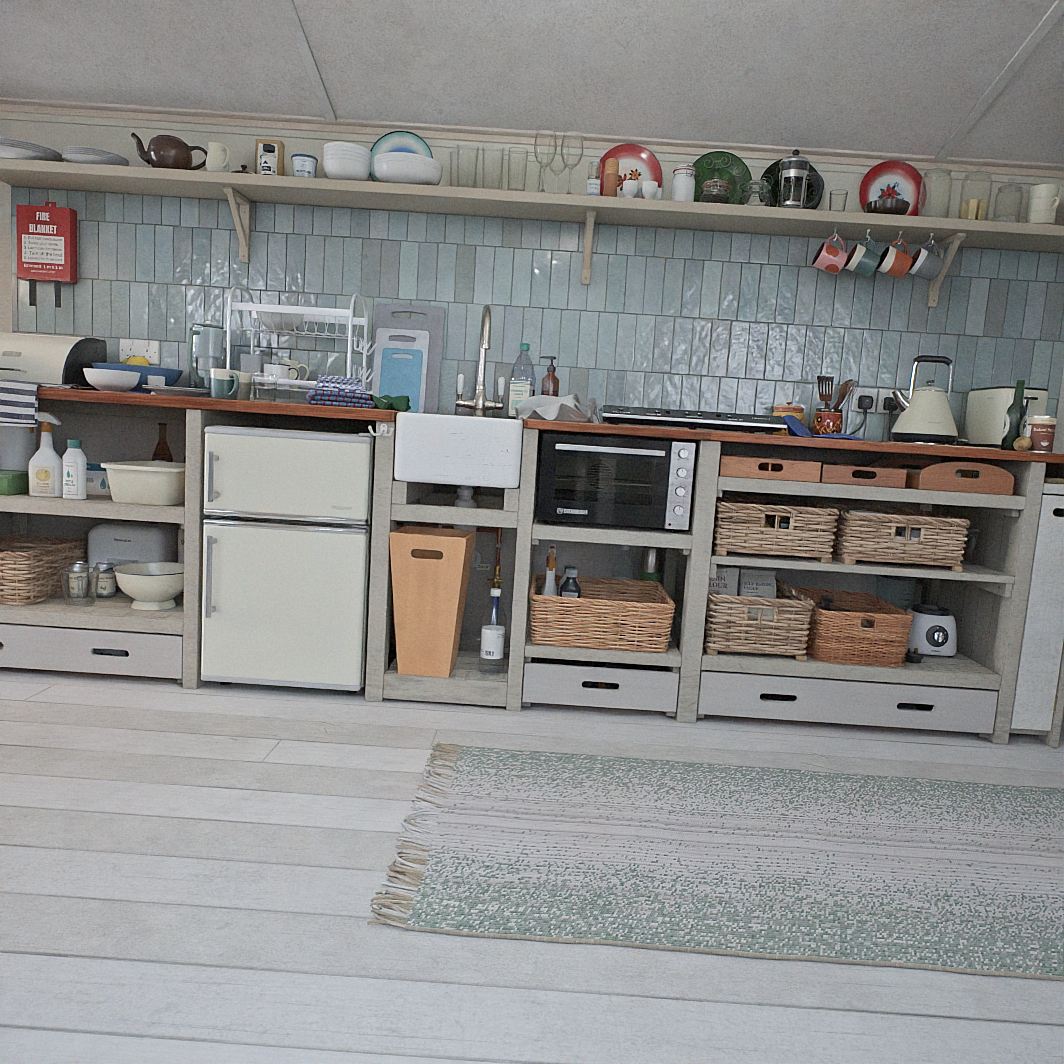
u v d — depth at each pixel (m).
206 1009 1.213
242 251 2.972
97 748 2.104
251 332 2.882
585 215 2.869
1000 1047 1.242
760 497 2.882
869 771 2.286
